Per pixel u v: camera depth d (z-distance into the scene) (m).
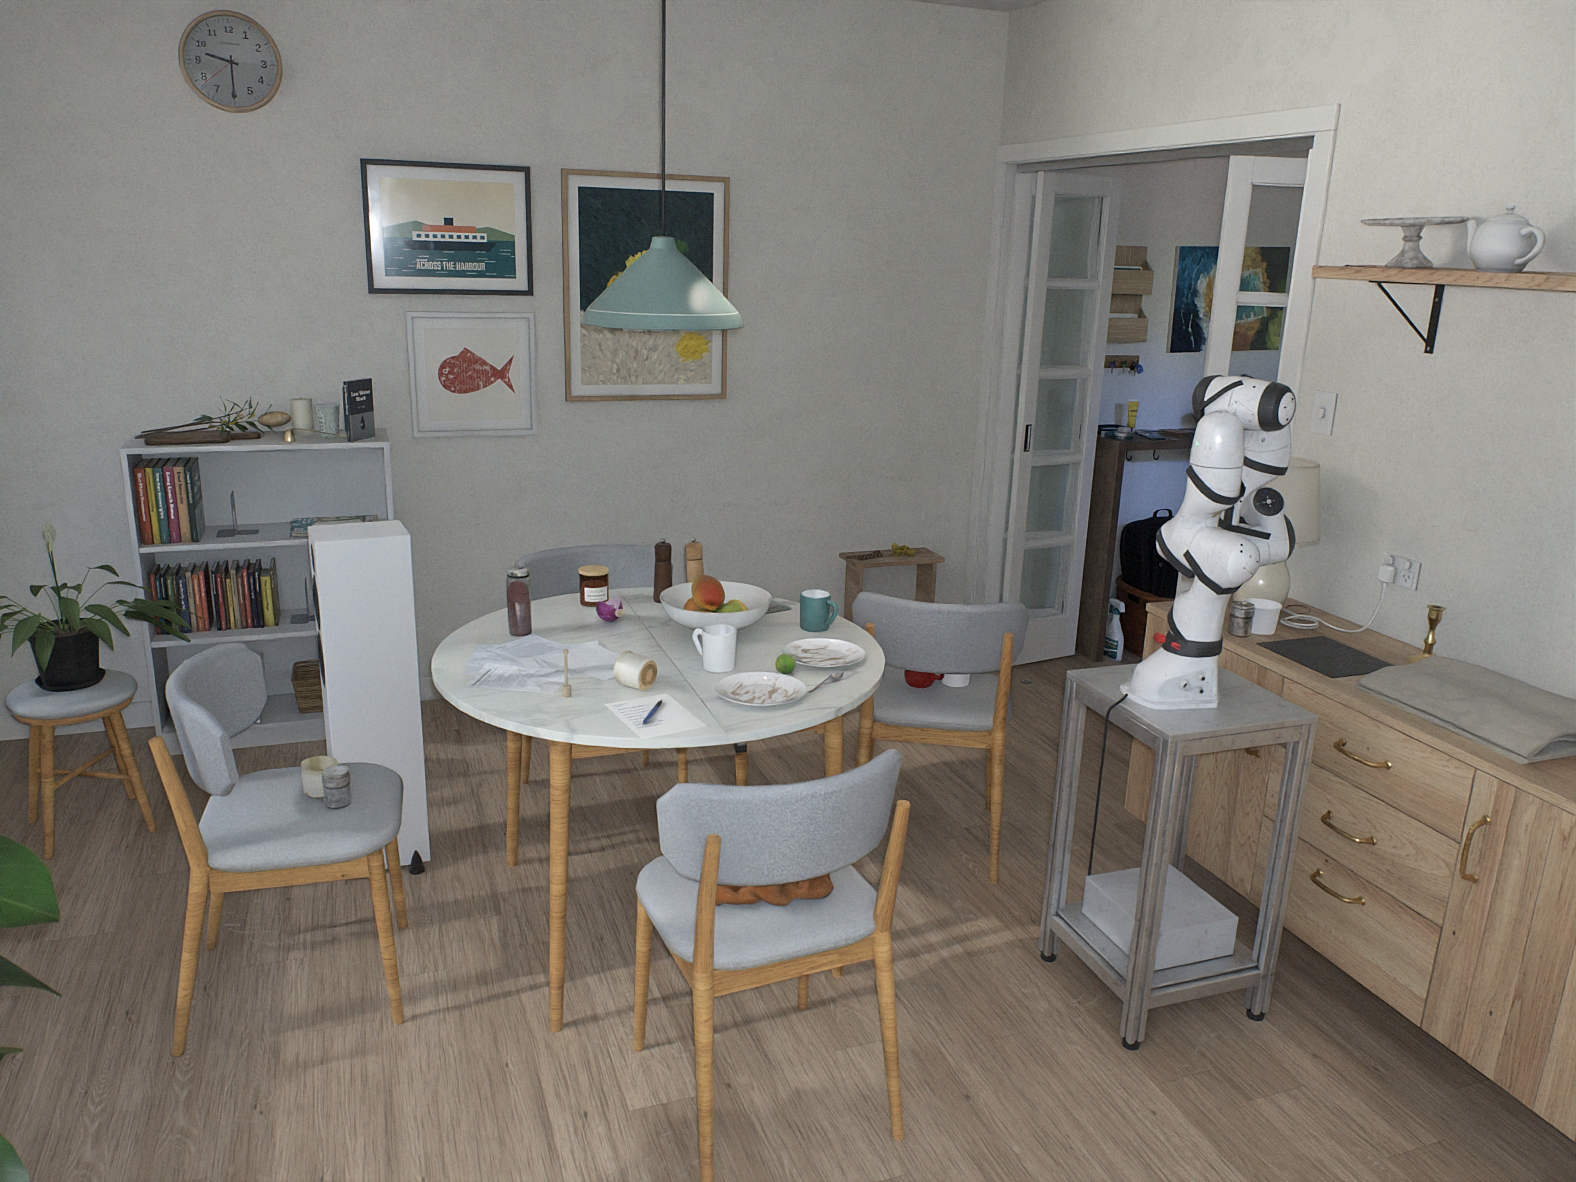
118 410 3.897
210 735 2.335
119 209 3.743
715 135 4.329
